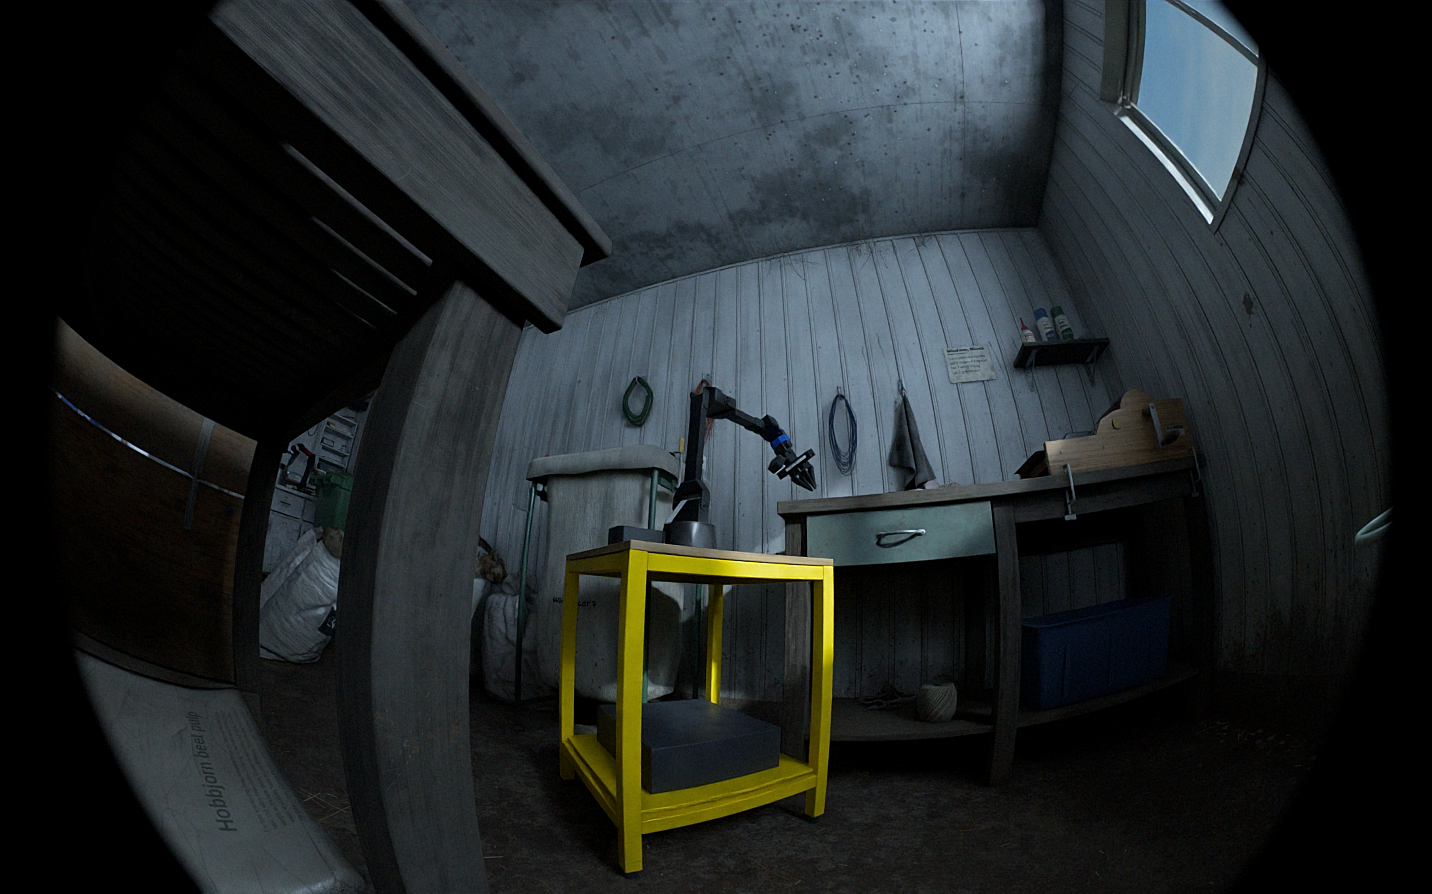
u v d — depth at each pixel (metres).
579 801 0.737
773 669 1.447
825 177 1.580
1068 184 1.124
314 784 0.373
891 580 1.401
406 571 0.166
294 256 0.237
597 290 2.376
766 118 1.319
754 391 1.860
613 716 0.812
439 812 0.135
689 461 1.043
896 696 1.136
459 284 0.208
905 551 0.957
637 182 1.643
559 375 2.377
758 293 2.037
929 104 1.127
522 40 0.892
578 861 0.488
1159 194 0.588
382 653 0.142
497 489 2.278
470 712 1.204
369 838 0.106
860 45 0.947
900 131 1.285
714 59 1.069
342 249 0.256
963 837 0.495
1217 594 0.541
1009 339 1.494
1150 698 0.749
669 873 0.490
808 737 0.904
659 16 0.885
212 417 0.397
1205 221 0.427
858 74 1.071
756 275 2.083
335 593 1.143
